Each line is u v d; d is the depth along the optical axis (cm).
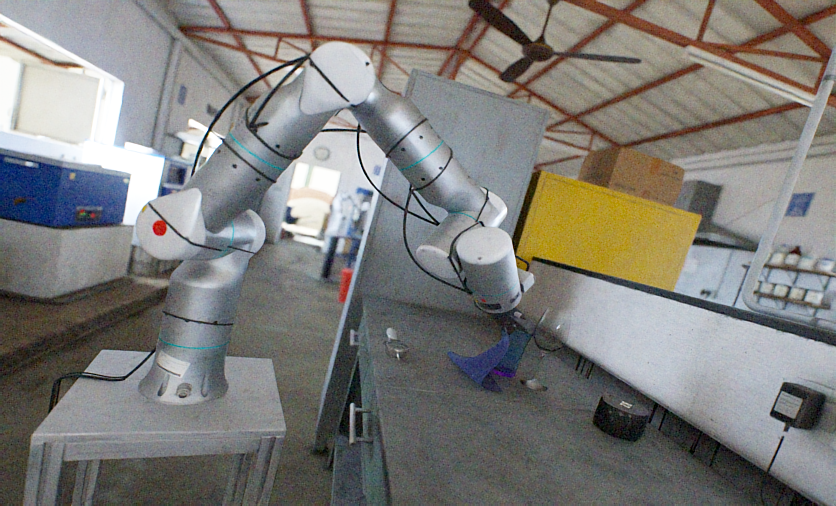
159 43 433.2
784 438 69.3
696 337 91.0
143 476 145.4
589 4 247.0
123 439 64.2
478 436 69.6
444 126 167.3
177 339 75.0
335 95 60.6
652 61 391.7
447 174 76.1
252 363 100.8
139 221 66.9
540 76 513.9
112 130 396.6
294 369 267.7
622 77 438.2
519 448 68.5
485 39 487.9
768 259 393.0
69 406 67.4
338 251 929.4
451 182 76.8
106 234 300.6
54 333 223.0
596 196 186.0
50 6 285.3
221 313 77.6
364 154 900.9
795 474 66.4
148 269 371.7
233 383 88.4
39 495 61.7
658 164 195.3
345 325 174.7
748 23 305.6
